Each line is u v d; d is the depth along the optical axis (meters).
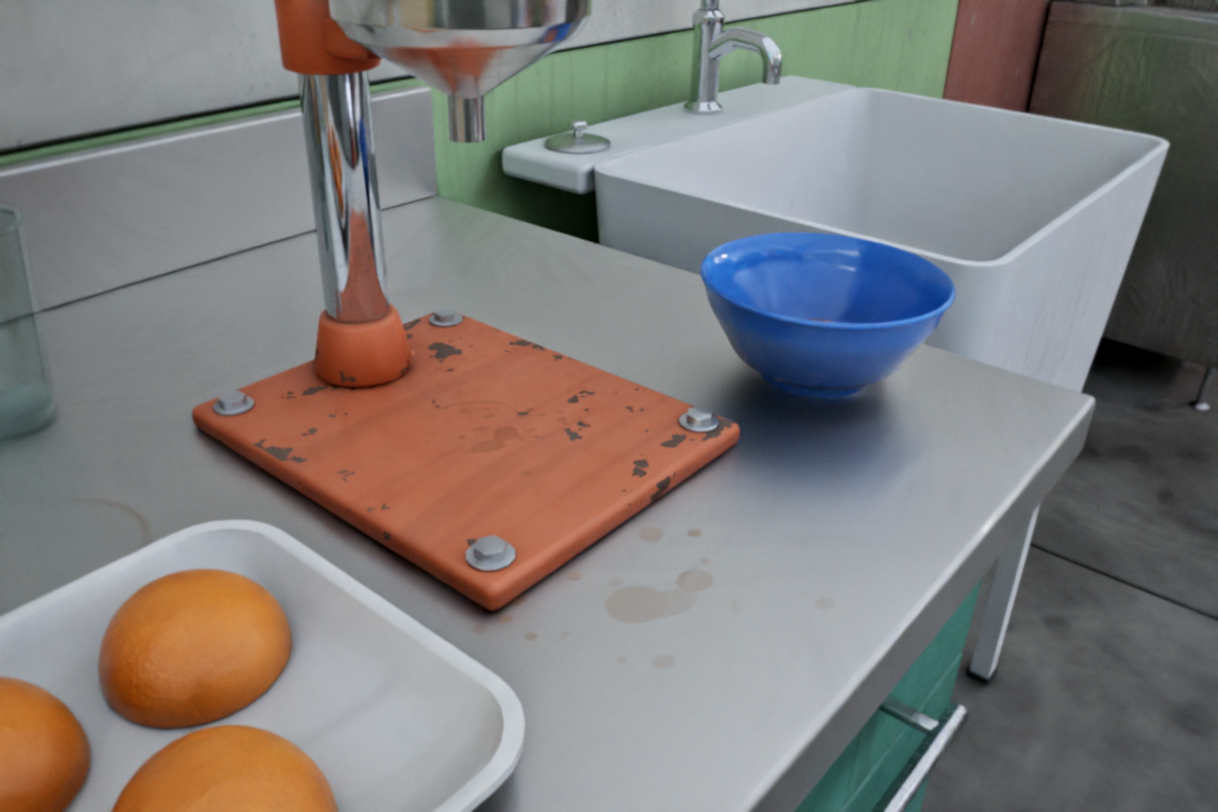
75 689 0.368
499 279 0.749
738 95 1.267
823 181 1.329
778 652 0.400
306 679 0.376
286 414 0.535
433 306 0.702
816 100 1.256
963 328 0.772
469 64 0.403
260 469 0.512
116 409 0.564
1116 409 2.310
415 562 0.440
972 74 1.981
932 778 1.358
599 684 0.383
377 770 0.339
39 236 0.664
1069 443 0.574
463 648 0.399
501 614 0.418
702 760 0.351
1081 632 1.625
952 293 0.568
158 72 0.733
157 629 0.353
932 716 0.674
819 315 0.657
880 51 1.634
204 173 0.744
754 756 0.353
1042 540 1.850
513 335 0.629
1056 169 1.210
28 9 0.650
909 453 0.538
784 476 0.516
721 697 0.378
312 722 0.357
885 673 0.414
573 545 0.445
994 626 1.466
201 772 0.293
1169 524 1.901
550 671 0.389
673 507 0.489
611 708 0.372
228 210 0.769
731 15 1.276
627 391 0.565
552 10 0.393
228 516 0.475
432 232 0.840
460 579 0.421
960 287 0.754
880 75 1.663
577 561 0.450
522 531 0.446
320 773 0.319
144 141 0.704
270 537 0.425
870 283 0.645
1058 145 1.200
